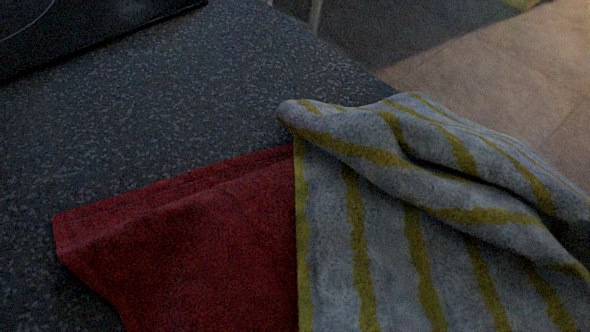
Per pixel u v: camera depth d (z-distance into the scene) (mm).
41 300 219
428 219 216
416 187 204
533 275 203
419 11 2191
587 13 2344
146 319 210
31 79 320
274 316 199
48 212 251
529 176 216
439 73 1874
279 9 2081
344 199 217
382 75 1829
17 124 291
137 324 210
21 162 272
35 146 281
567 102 1831
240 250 205
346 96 342
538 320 183
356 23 2067
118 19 368
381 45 1969
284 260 208
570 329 179
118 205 254
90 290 224
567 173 1564
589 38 2181
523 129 1694
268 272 204
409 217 215
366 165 213
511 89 1850
